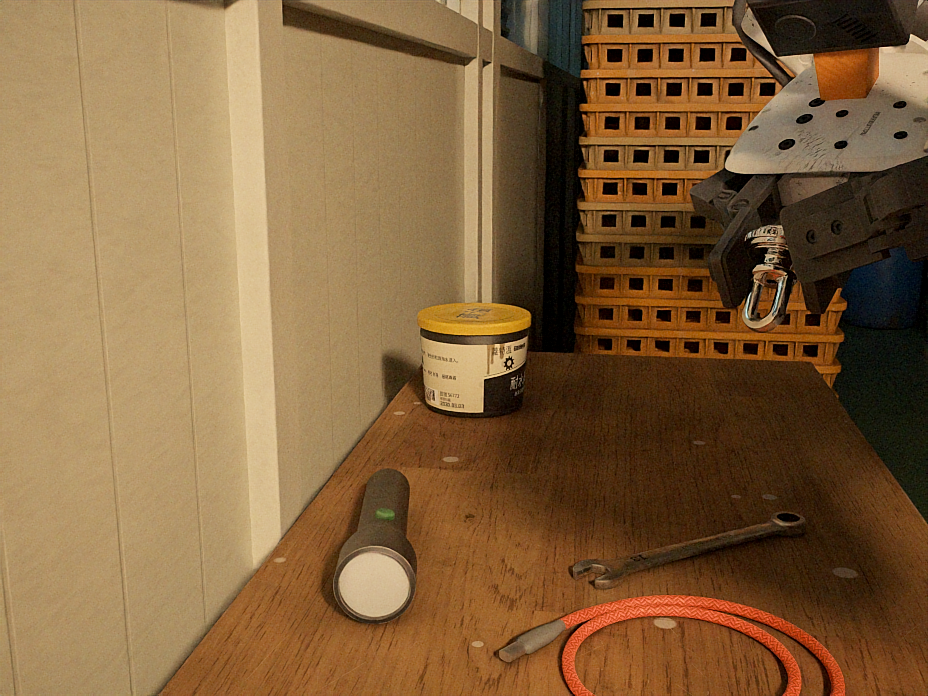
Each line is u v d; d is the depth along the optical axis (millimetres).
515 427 884
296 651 522
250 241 691
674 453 818
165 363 590
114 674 543
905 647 526
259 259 693
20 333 447
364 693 485
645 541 653
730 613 561
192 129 616
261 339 705
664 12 2171
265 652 521
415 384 1019
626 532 667
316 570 612
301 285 837
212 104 644
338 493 734
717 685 491
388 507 621
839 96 519
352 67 968
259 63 663
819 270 403
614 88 3163
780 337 2272
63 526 487
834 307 2243
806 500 721
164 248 584
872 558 629
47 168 463
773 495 730
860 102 510
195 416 635
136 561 563
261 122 672
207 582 663
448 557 630
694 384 1020
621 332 2320
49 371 470
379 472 693
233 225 686
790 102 539
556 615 559
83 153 493
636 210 2255
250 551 740
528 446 835
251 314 702
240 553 720
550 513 698
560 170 4143
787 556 632
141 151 552
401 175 1197
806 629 544
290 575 606
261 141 674
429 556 631
